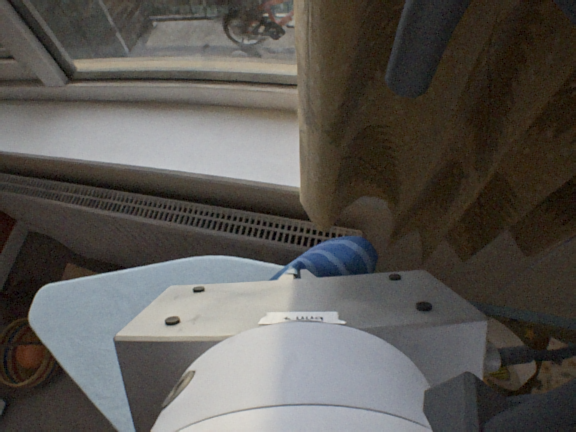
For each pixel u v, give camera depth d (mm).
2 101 910
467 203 371
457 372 110
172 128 740
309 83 333
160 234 910
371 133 448
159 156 711
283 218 777
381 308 126
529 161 330
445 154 352
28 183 956
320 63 286
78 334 595
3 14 610
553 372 421
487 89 287
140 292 613
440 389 56
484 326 106
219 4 531
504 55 252
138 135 747
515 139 264
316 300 142
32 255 1745
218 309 141
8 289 1679
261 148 680
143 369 120
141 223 850
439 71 322
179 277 614
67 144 777
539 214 464
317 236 748
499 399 52
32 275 1692
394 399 56
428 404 56
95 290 627
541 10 220
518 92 257
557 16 210
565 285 781
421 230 560
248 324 123
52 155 770
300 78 353
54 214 1014
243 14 540
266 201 798
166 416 66
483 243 468
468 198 368
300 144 470
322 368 63
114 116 789
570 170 289
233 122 720
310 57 299
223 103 732
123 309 604
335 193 489
